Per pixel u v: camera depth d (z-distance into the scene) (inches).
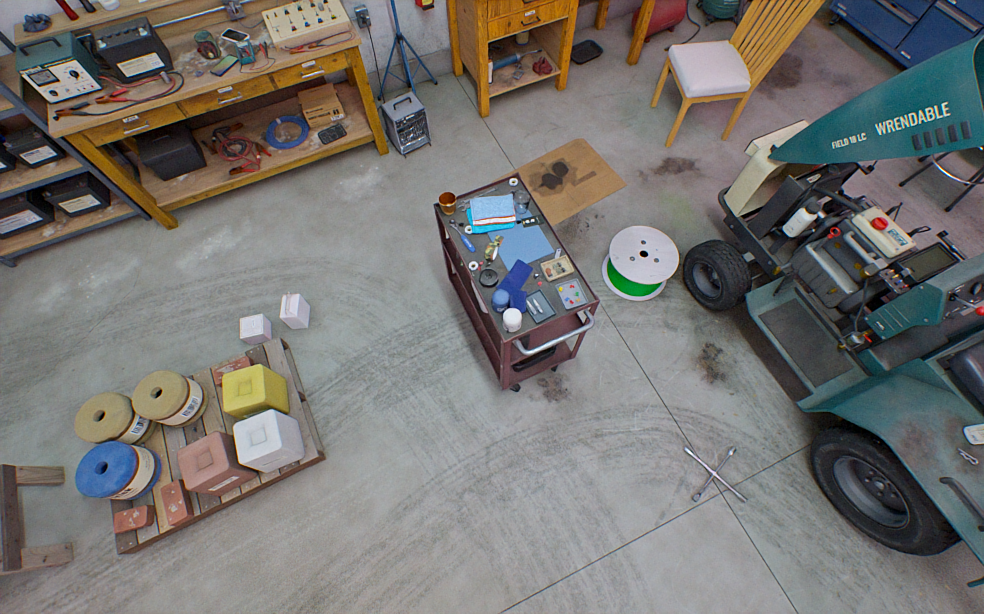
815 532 88.57
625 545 88.44
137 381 105.24
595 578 86.19
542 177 127.88
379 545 89.49
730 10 149.27
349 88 133.07
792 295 95.46
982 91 69.73
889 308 76.04
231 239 121.67
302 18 101.19
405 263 117.11
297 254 119.11
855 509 85.27
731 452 94.17
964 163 126.50
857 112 69.11
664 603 84.21
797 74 143.32
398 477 94.82
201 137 126.10
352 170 130.95
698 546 88.04
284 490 94.29
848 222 83.72
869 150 69.55
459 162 131.24
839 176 88.16
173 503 87.18
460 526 90.58
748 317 108.30
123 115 93.83
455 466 95.48
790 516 89.87
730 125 127.42
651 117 136.95
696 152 130.63
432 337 108.12
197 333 110.09
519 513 91.32
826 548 87.36
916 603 83.24
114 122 95.16
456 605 84.89
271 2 105.57
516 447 96.82
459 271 92.03
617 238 108.45
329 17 101.10
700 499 91.59
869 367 86.55
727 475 93.40
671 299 110.83
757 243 100.39
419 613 84.49
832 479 87.71
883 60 145.08
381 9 123.53
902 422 72.51
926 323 71.51
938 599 83.42
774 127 133.99
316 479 95.06
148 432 93.89
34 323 112.35
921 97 60.80
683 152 130.75
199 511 88.54
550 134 135.02
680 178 126.73
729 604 83.89
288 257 118.78
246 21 104.55
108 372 106.37
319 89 124.62
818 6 97.26
